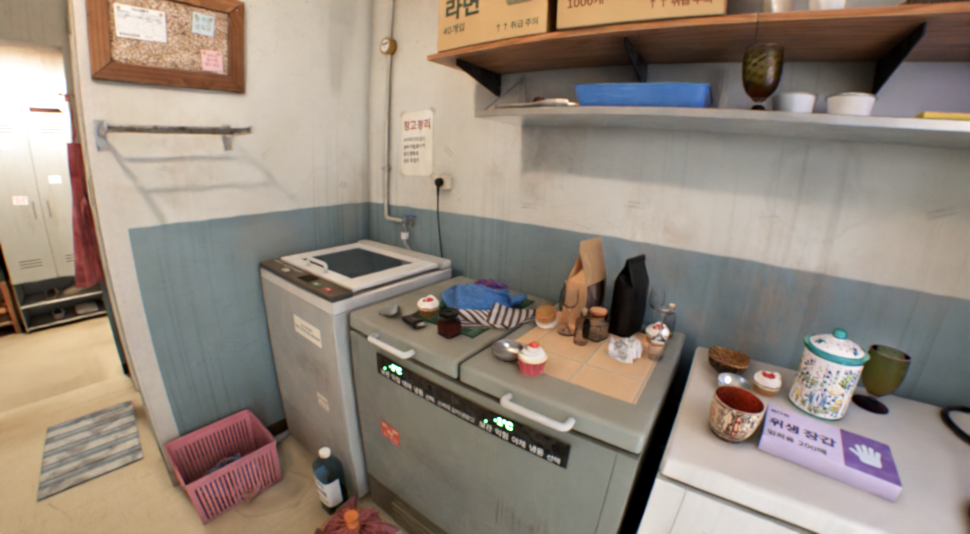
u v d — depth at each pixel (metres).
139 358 1.135
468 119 1.462
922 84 0.659
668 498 0.611
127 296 1.083
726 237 0.999
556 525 0.785
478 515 0.947
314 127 1.585
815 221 0.851
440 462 0.995
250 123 1.343
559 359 0.901
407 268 1.435
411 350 0.953
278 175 1.493
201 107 1.178
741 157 0.935
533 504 0.815
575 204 1.269
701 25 0.694
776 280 0.934
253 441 1.533
